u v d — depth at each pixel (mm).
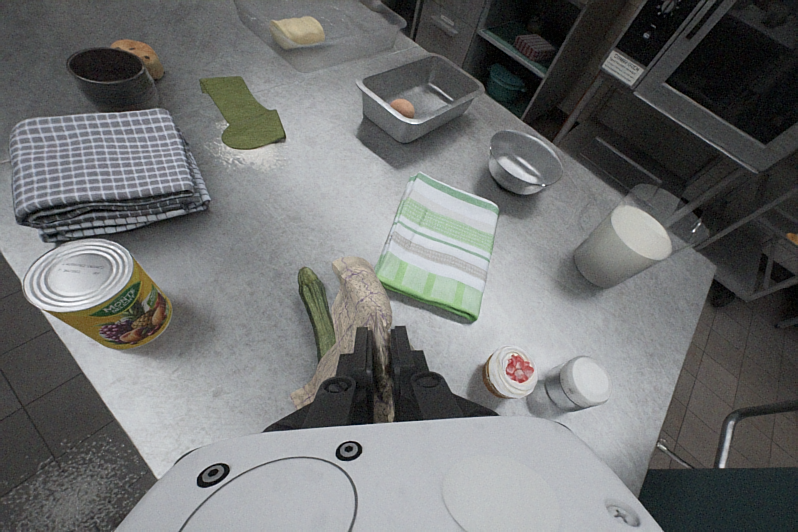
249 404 365
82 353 352
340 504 58
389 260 480
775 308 2119
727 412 1616
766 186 2045
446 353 452
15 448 951
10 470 925
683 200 2361
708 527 475
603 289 585
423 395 106
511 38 2061
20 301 1140
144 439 328
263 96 630
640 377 508
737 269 1941
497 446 74
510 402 439
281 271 455
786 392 1774
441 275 498
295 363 399
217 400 359
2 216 404
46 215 373
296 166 559
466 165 669
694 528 490
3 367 1038
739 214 2203
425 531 53
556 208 669
